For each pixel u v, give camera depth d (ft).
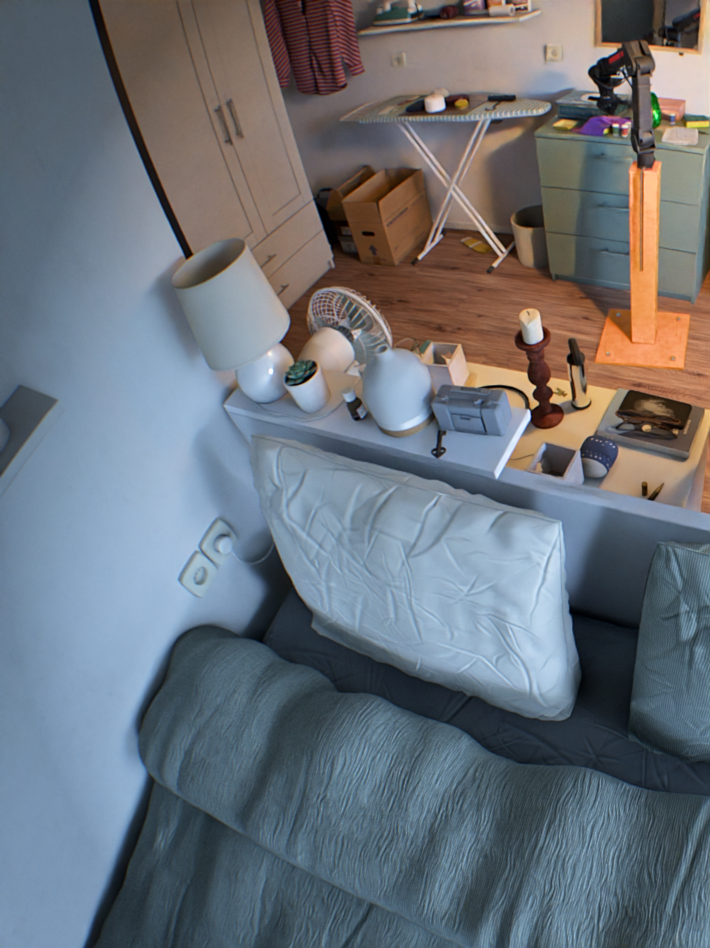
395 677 3.547
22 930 1.315
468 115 7.024
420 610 2.827
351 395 2.888
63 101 1.330
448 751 2.876
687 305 9.020
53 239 1.597
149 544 2.689
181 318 2.621
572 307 8.812
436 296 8.847
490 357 8.031
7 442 1.416
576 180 7.577
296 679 2.985
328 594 3.078
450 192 8.488
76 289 1.833
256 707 2.744
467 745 2.992
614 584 3.603
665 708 3.015
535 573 2.647
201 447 3.026
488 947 2.290
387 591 2.789
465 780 2.780
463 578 2.647
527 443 4.034
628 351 8.214
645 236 6.914
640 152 6.047
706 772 3.400
